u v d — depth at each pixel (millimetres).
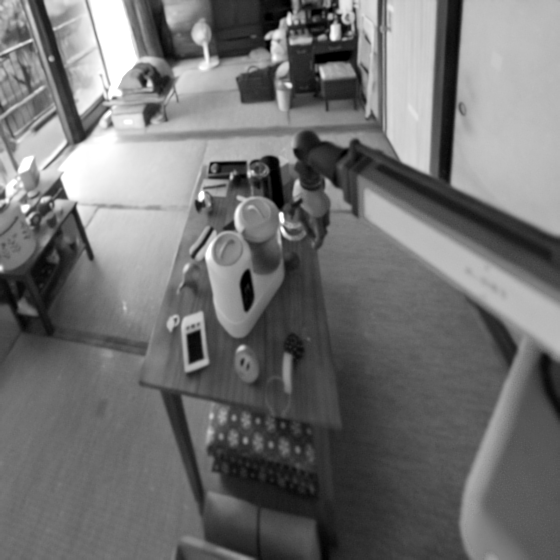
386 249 1800
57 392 1513
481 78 1351
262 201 1076
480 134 1397
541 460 341
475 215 439
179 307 1062
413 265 1691
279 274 1041
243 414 1181
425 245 470
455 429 1151
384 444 1154
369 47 2775
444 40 1525
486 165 1375
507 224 399
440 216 451
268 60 4764
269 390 822
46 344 1725
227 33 5106
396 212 500
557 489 323
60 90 3509
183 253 1248
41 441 1364
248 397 819
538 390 387
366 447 1157
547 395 380
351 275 1713
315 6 3530
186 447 1021
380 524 1007
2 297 2035
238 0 4892
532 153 1103
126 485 1198
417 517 1004
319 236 738
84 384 1520
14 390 1559
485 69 1318
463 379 1263
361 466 1120
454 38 1505
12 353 1720
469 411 1183
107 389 1483
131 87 3605
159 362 931
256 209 1025
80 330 1753
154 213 2433
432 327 1435
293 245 1178
